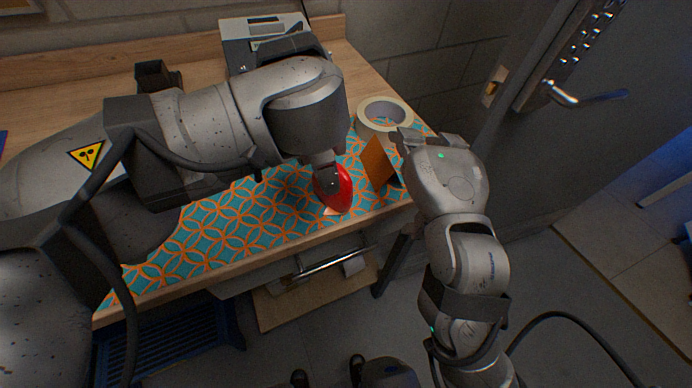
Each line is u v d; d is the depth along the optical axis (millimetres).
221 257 351
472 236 219
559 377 1035
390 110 528
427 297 236
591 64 438
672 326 1166
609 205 1564
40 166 121
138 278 330
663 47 463
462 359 214
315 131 156
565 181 880
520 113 486
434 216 242
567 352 1089
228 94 141
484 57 1095
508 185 748
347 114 171
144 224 151
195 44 625
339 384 994
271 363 1026
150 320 1100
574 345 1106
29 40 522
